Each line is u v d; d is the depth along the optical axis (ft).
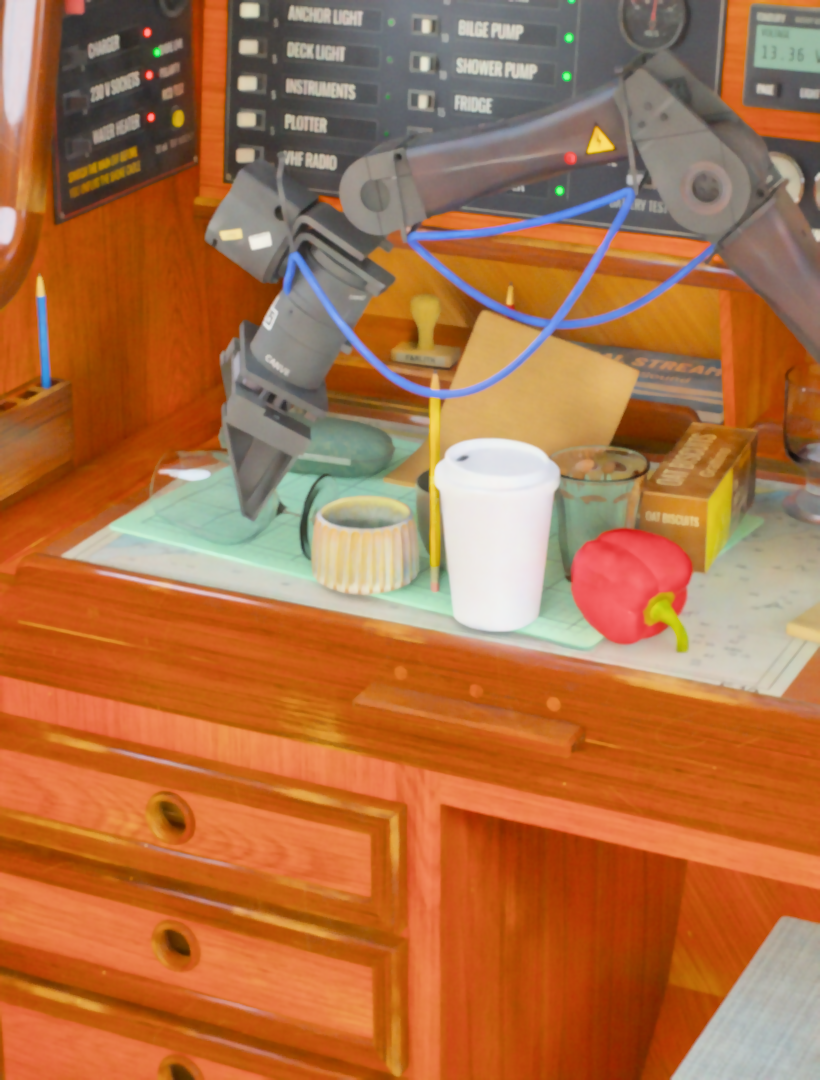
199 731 6.412
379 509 6.489
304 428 6.391
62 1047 6.920
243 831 6.398
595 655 6.040
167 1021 6.715
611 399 7.251
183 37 7.430
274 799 6.292
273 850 6.375
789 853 5.769
